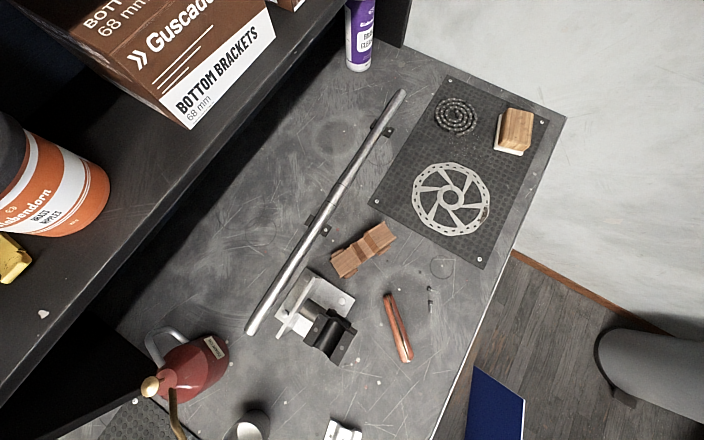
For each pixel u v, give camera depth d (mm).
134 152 238
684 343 901
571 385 1114
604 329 1178
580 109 522
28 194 170
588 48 431
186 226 474
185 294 438
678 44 372
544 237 996
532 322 1190
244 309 430
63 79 259
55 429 250
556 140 522
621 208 678
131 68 177
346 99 555
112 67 187
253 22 243
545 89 525
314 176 502
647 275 856
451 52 566
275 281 422
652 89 432
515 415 820
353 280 443
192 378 335
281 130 534
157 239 467
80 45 182
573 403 1094
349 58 553
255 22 245
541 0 412
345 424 382
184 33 195
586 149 589
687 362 844
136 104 254
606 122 516
